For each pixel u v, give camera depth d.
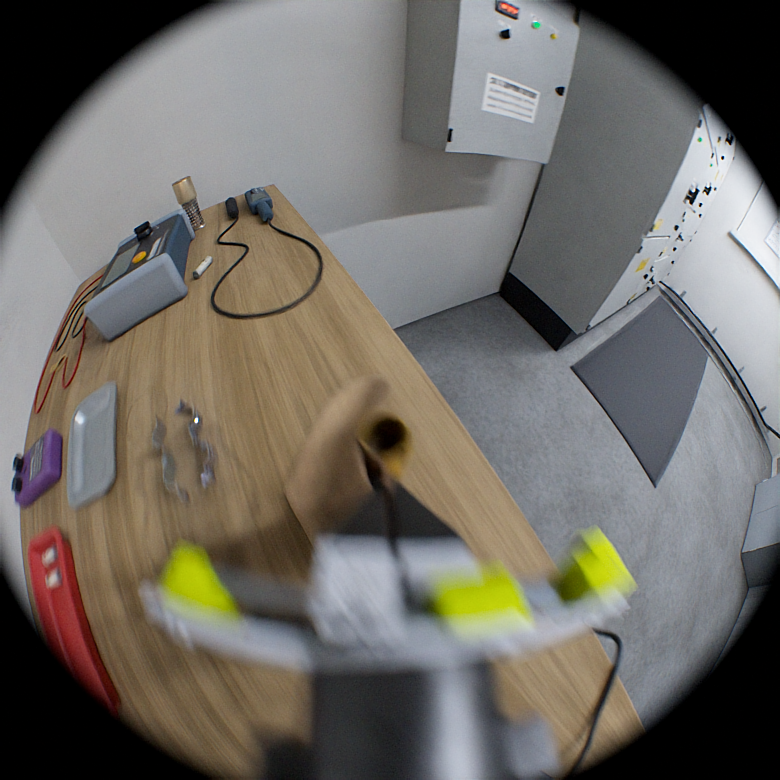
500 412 1.210
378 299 1.219
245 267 0.336
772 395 0.905
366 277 1.078
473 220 1.067
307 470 0.196
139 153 0.298
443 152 0.725
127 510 0.162
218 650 0.116
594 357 1.409
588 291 1.051
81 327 0.287
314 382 0.239
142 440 0.200
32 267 0.203
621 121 0.429
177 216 0.333
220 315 0.285
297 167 0.586
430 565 0.073
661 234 0.736
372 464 0.163
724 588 0.507
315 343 0.262
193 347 0.259
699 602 0.543
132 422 0.208
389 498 0.141
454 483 0.196
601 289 0.979
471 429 1.166
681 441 1.108
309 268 0.328
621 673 0.480
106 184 0.293
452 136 0.499
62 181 0.183
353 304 0.291
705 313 1.629
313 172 0.622
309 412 0.224
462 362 1.350
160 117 0.260
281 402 0.228
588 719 0.069
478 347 1.405
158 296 0.272
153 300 0.271
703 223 1.189
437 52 0.310
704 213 0.974
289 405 0.226
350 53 0.333
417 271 1.189
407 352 0.258
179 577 0.060
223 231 0.411
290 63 0.308
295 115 0.448
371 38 0.303
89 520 0.147
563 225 0.992
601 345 1.468
